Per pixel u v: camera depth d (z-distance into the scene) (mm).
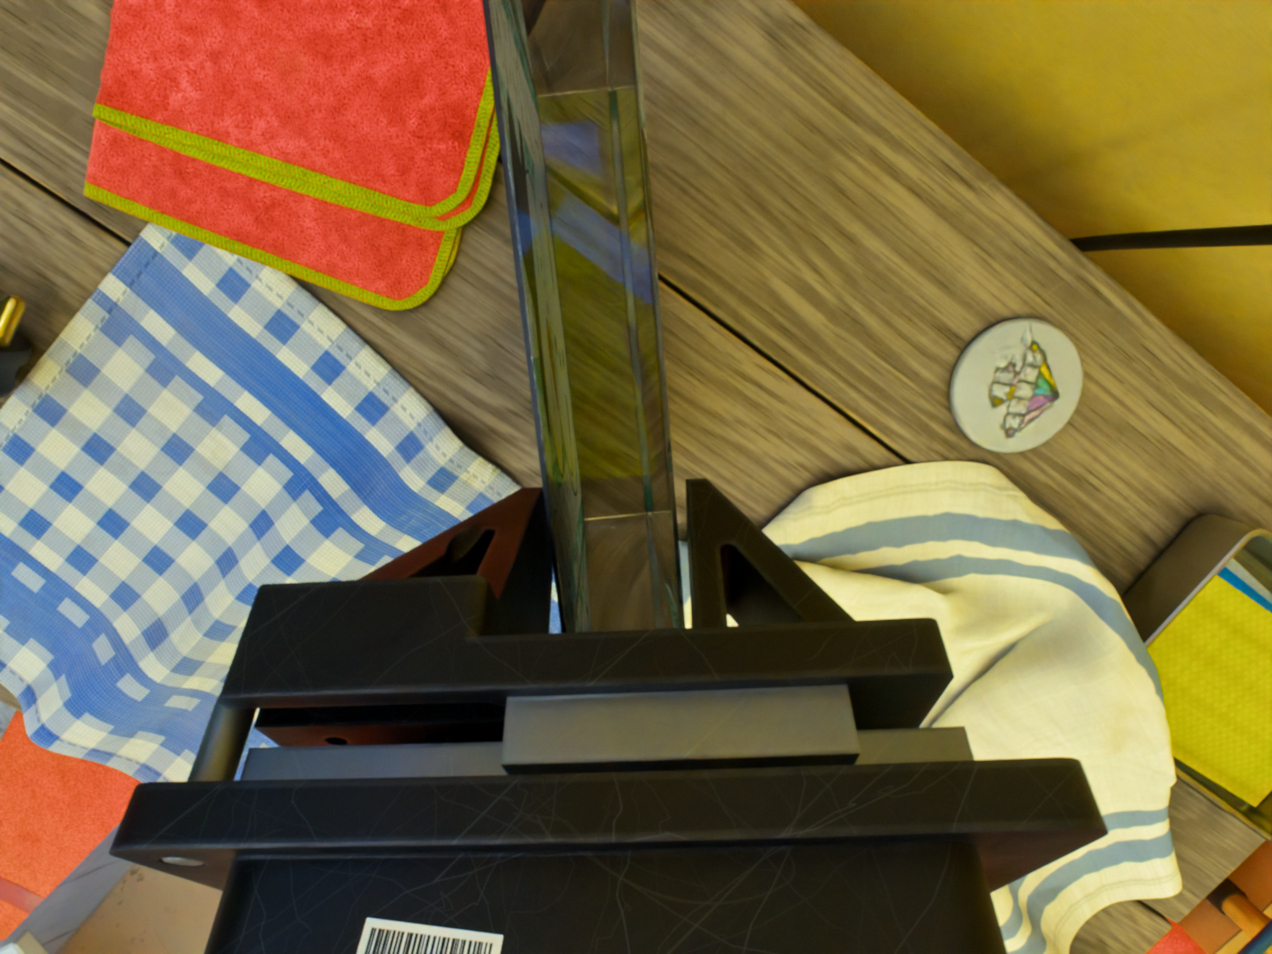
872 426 300
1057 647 303
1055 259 284
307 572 292
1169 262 317
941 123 336
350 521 288
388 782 76
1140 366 297
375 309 282
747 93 266
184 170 260
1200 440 306
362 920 71
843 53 263
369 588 91
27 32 253
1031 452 305
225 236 265
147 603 307
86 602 308
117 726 310
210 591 299
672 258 280
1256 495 313
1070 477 308
